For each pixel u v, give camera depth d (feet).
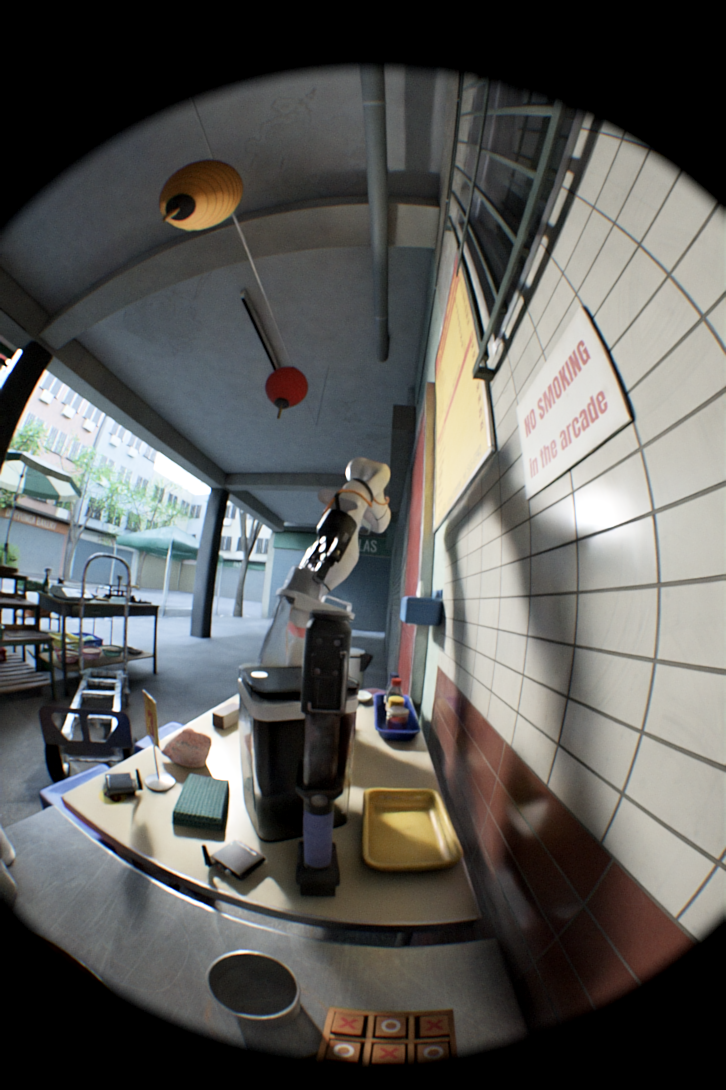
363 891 0.671
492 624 1.472
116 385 7.320
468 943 0.375
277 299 5.469
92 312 3.449
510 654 1.196
